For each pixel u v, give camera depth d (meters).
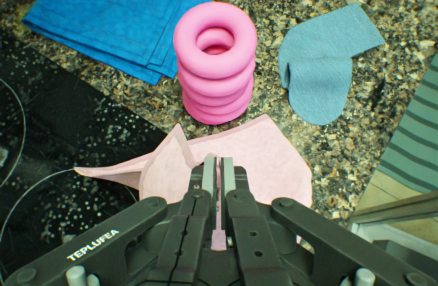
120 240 0.110
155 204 0.125
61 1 0.415
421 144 1.292
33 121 0.375
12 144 0.367
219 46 0.317
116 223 0.117
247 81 0.292
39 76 0.394
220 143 0.365
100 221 0.338
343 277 0.106
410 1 0.423
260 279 0.082
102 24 0.406
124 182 0.308
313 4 0.425
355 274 0.100
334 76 0.364
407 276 0.091
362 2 0.424
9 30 0.422
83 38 0.400
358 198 0.346
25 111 0.380
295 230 0.117
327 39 0.405
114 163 0.358
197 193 0.132
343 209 0.343
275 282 0.081
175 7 0.414
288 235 0.125
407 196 1.233
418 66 0.394
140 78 0.392
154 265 0.099
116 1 0.416
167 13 0.409
